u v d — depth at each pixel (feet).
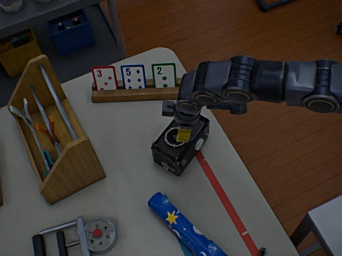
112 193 3.025
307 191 5.477
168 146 2.920
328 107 1.587
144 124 3.349
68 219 2.931
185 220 2.737
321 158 5.739
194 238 2.648
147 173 3.098
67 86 3.635
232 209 2.889
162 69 3.340
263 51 6.948
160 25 7.475
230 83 1.707
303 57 6.816
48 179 2.720
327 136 5.932
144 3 7.855
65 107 3.455
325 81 1.568
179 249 2.757
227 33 7.244
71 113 3.415
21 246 2.836
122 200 2.988
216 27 7.347
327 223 2.834
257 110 6.277
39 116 3.422
